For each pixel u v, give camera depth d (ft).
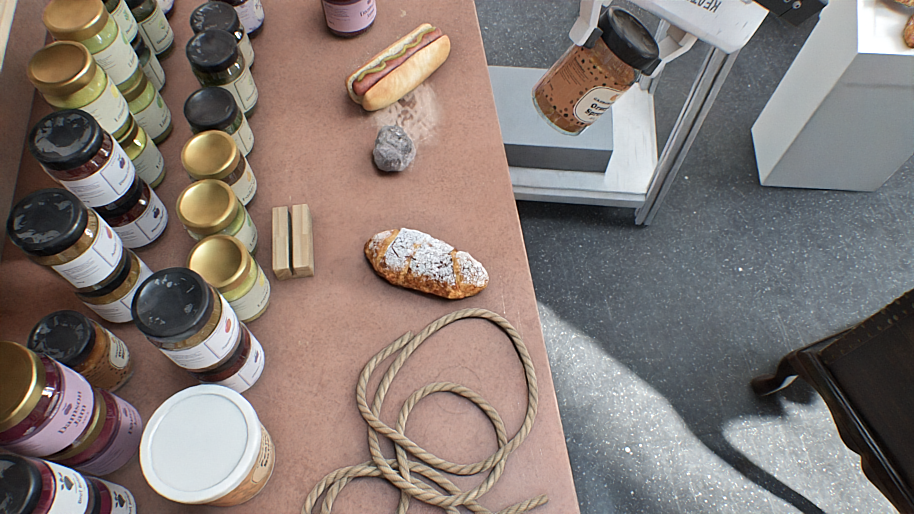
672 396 5.390
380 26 3.022
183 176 2.647
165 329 1.735
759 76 6.954
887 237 6.064
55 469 1.663
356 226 2.539
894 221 6.141
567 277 5.886
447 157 2.686
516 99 5.767
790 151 5.820
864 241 6.045
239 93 2.630
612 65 1.767
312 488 2.099
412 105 2.810
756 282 5.858
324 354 2.303
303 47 2.964
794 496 5.033
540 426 2.186
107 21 2.300
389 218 2.555
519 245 2.499
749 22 1.768
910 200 6.246
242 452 1.849
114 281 2.122
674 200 6.253
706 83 4.395
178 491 1.796
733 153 6.501
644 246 6.027
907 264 5.936
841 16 5.013
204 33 2.541
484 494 2.089
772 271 5.908
